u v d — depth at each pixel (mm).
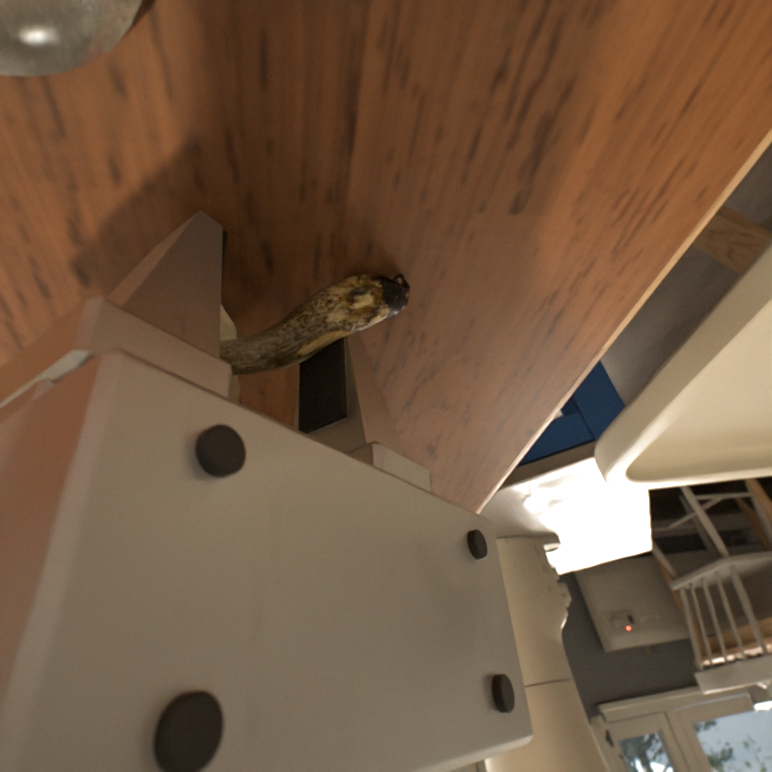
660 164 122
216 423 58
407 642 73
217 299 96
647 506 550
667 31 98
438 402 191
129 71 89
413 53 94
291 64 92
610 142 115
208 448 54
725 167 126
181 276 90
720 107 113
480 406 198
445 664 79
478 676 86
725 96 111
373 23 89
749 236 416
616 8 93
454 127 106
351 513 73
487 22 92
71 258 117
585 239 137
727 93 110
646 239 141
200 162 104
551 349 175
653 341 1468
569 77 102
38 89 89
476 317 156
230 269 126
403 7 88
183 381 57
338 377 129
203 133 99
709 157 123
